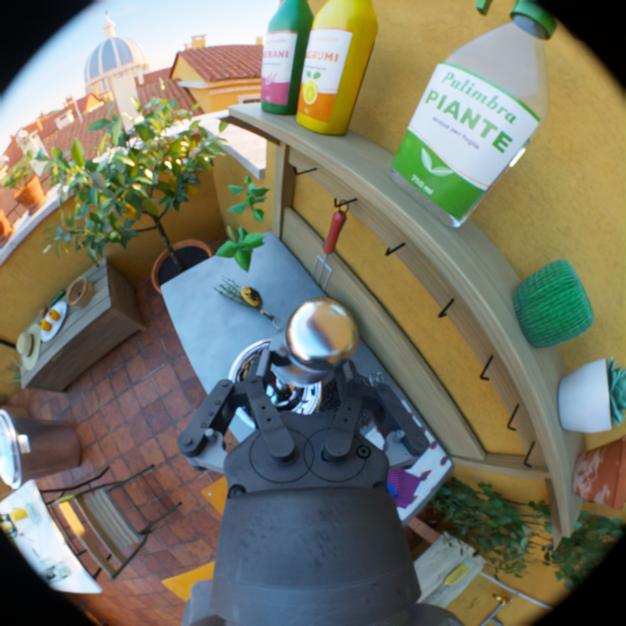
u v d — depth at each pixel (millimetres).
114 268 1012
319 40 92
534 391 105
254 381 124
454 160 108
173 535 638
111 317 877
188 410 1094
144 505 687
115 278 991
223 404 105
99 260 920
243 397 121
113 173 286
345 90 146
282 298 603
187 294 550
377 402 127
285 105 214
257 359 157
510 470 257
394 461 82
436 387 426
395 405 113
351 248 489
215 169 1031
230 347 516
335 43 89
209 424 88
